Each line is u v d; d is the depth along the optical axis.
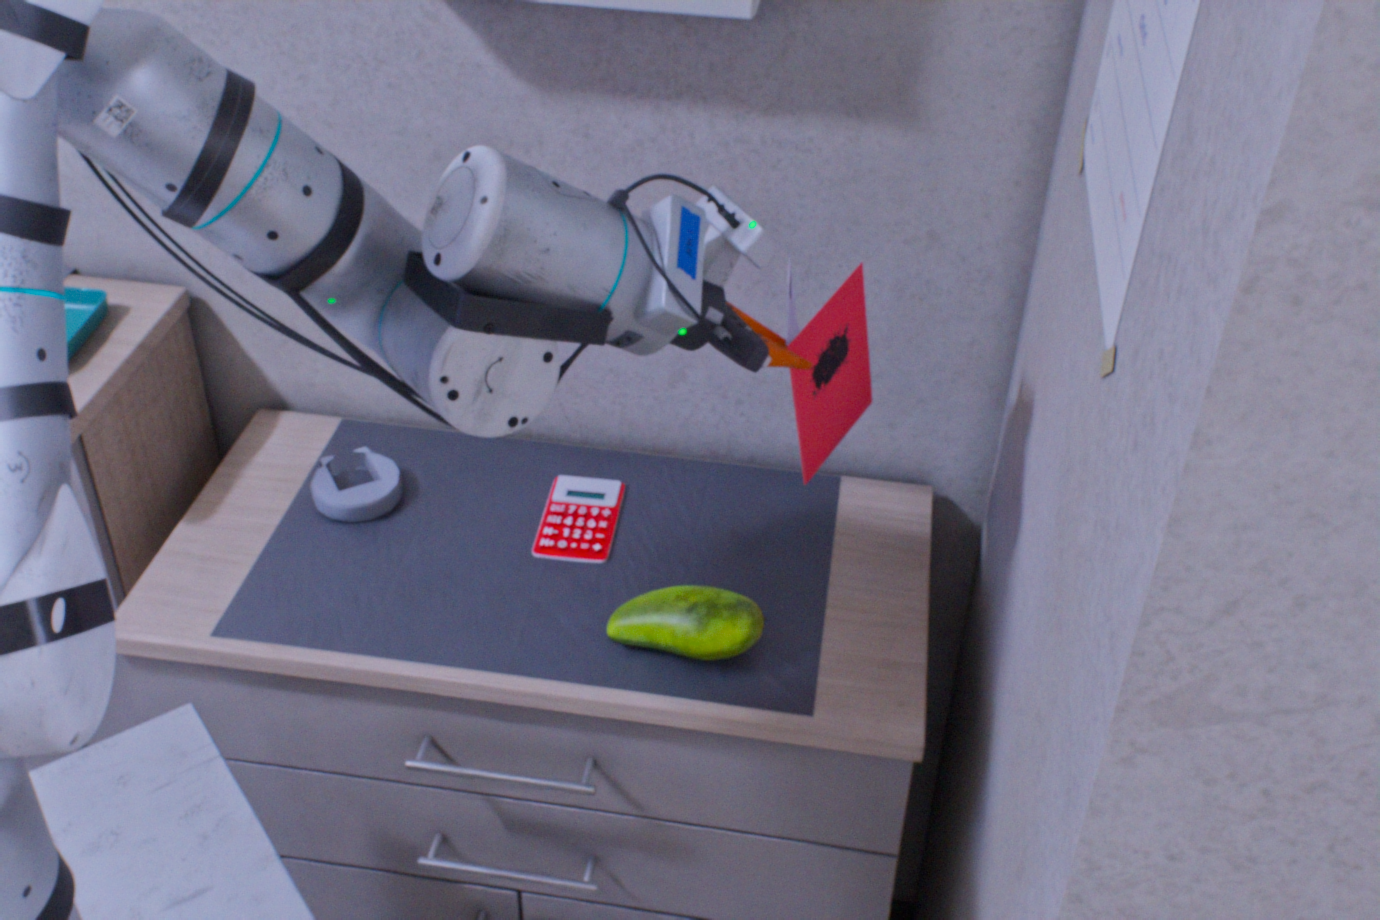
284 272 1.043
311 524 1.492
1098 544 0.873
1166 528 0.699
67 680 0.824
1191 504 0.688
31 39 0.826
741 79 1.339
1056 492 1.068
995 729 1.281
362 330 1.116
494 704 1.349
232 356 1.634
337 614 1.387
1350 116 0.570
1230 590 0.714
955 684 1.714
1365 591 0.701
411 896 1.547
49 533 0.836
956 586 1.653
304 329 1.594
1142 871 0.844
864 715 1.295
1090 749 0.829
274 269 1.042
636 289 1.059
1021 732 1.116
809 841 1.393
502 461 1.582
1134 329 0.838
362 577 1.429
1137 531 0.764
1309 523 0.684
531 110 1.393
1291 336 0.629
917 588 1.430
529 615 1.389
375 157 1.453
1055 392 1.135
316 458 1.582
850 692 1.317
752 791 1.359
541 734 1.362
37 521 0.834
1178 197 0.761
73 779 1.251
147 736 1.289
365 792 1.457
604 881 1.477
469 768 1.356
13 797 0.919
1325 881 0.822
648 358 1.539
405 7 1.355
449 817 1.458
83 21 0.851
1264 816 0.801
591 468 1.574
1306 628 0.720
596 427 1.606
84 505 1.439
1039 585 1.103
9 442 0.822
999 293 1.424
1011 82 1.299
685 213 1.075
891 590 1.427
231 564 1.443
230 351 1.630
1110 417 0.881
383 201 1.082
